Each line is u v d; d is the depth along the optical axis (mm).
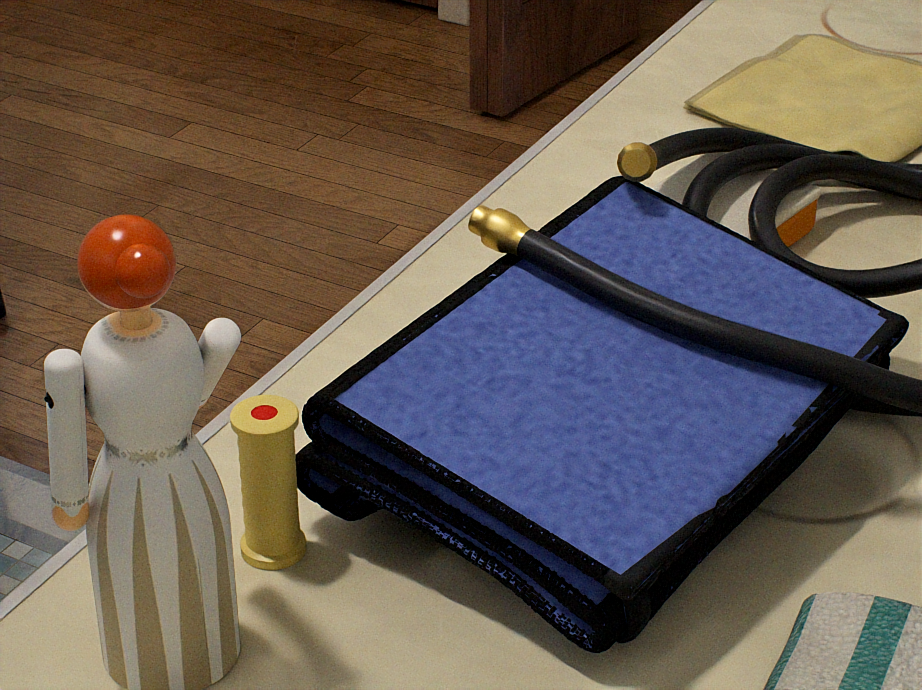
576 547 673
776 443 720
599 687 685
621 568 667
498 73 2906
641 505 691
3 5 3328
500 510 685
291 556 738
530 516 683
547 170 1000
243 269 2603
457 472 696
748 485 714
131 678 679
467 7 3228
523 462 702
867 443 804
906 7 1171
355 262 2618
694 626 711
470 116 2974
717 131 954
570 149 1019
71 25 3258
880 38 1134
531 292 774
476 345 748
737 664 694
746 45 1125
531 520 681
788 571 737
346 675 690
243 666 694
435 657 698
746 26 1147
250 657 698
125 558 650
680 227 814
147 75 3097
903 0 1179
